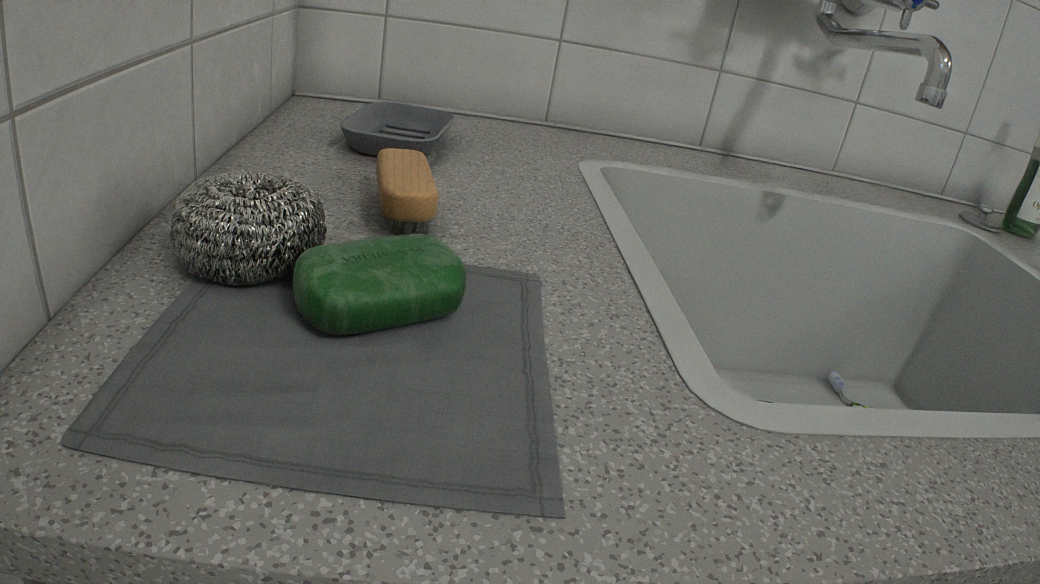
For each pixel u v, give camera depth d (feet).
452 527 0.680
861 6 2.199
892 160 2.589
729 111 2.442
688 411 0.939
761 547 0.716
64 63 0.810
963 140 2.555
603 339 1.084
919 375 2.409
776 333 2.384
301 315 0.991
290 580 0.597
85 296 0.932
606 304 1.198
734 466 0.842
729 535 0.728
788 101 2.433
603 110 2.411
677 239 2.167
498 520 0.700
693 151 2.446
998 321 2.038
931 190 2.675
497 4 2.185
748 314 2.333
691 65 2.341
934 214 2.359
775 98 2.424
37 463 0.629
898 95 2.438
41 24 0.732
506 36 2.246
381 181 1.300
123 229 1.091
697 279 2.246
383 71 2.276
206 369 0.833
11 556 0.570
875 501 0.811
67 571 0.583
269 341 0.916
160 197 1.242
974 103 2.467
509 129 2.253
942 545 0.745
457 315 1.070
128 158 1.074
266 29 1.805
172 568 0.582
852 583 0.684
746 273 2.251
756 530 0.740
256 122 1.859
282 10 1.938
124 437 0.694
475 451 0.790
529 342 1.032
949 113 2.487
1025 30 2.298
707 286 2.262
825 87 2.409
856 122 2.492
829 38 1.990
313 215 1.087
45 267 0.841
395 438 0.786
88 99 0.899
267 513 0.649
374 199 1.472
